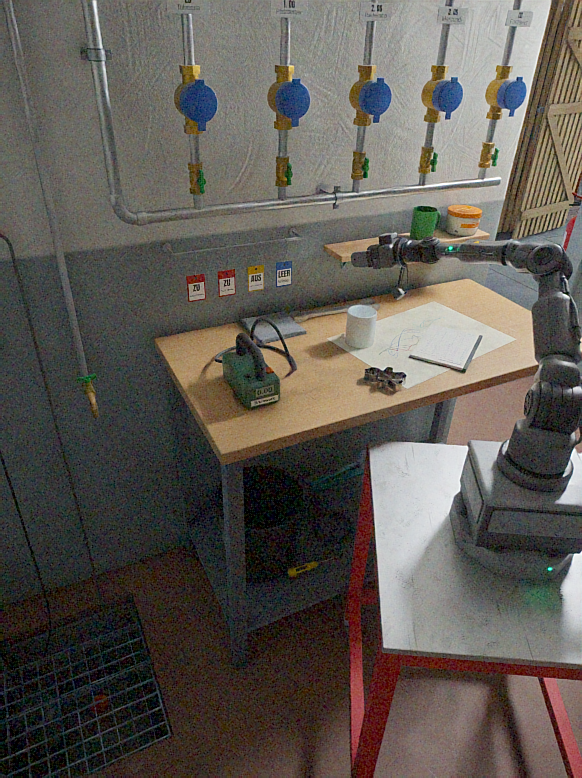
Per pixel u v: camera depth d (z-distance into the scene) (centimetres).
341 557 180.6
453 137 167.7
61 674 190.4
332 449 216.4
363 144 144.3
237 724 153.8
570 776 128.3
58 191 127.4
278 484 178.9
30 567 179.7
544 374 94.3
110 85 121.3
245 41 128.6
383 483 123.3
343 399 133.1
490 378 143.7
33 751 174.7
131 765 144.6
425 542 109.5
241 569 143.0
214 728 152.7
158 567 196.9
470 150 173.0
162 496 189.5
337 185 158.6
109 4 113.9
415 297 184.2
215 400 131.2
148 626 177.7
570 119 470.1
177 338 156.0
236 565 141.2
